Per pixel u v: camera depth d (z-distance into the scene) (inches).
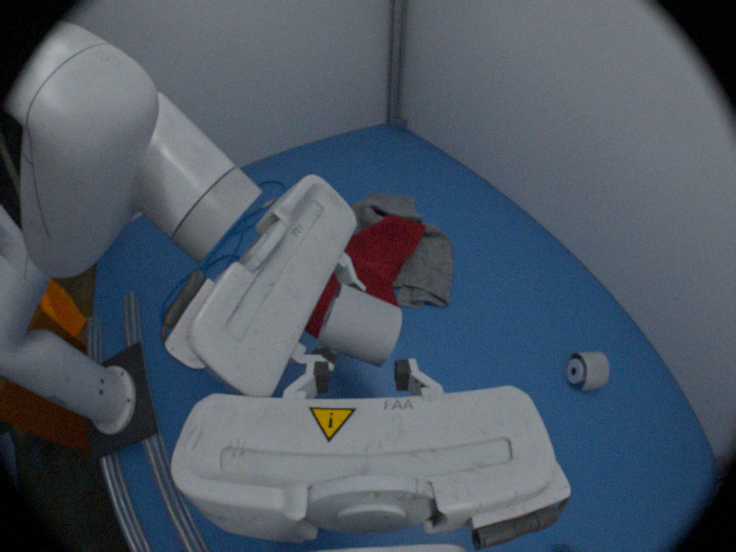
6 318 5.14
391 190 27.37
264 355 7.31
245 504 3.29
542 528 3.26
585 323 18.76
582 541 9.45
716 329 10.25
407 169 29.68
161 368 16.66
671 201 11.99
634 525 8.80
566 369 16.66
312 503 3.75
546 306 19.74
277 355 7.59
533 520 3.40
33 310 7.11
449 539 11.16
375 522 4.02
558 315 19.26
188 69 18.80
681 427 12.16
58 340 8.97
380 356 9.27
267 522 3.55
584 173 18.28
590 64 12.39
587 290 20.60
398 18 23.56
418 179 28.59
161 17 12.94
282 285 8.25
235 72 21.90
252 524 3.63
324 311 19.31
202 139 6.38
